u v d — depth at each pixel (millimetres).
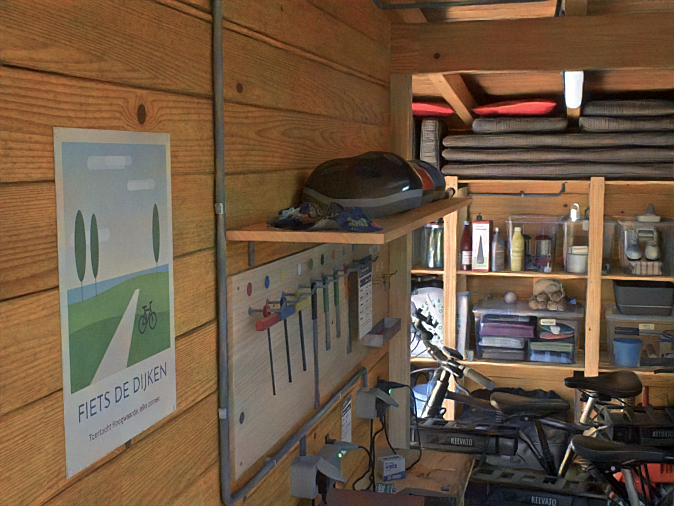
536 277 5143
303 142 1923
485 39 2722
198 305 1401
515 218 5136
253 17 1605
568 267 4699
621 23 2613
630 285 4892
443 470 2571
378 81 2641
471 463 2630
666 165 4371
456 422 3255
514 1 2488
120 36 1138
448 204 2289
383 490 2408
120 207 1147
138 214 1196
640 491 4243
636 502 2695
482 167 4593
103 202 1105
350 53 2303
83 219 1061
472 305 5259
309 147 1968
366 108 2498
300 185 1911
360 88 2422
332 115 2148
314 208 1594
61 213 1015
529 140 4538
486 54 2726
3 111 909
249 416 1602
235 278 1516
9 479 936
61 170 1012
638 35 2604
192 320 1380
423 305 4858
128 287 1174
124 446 1178
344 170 1784
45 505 1006
